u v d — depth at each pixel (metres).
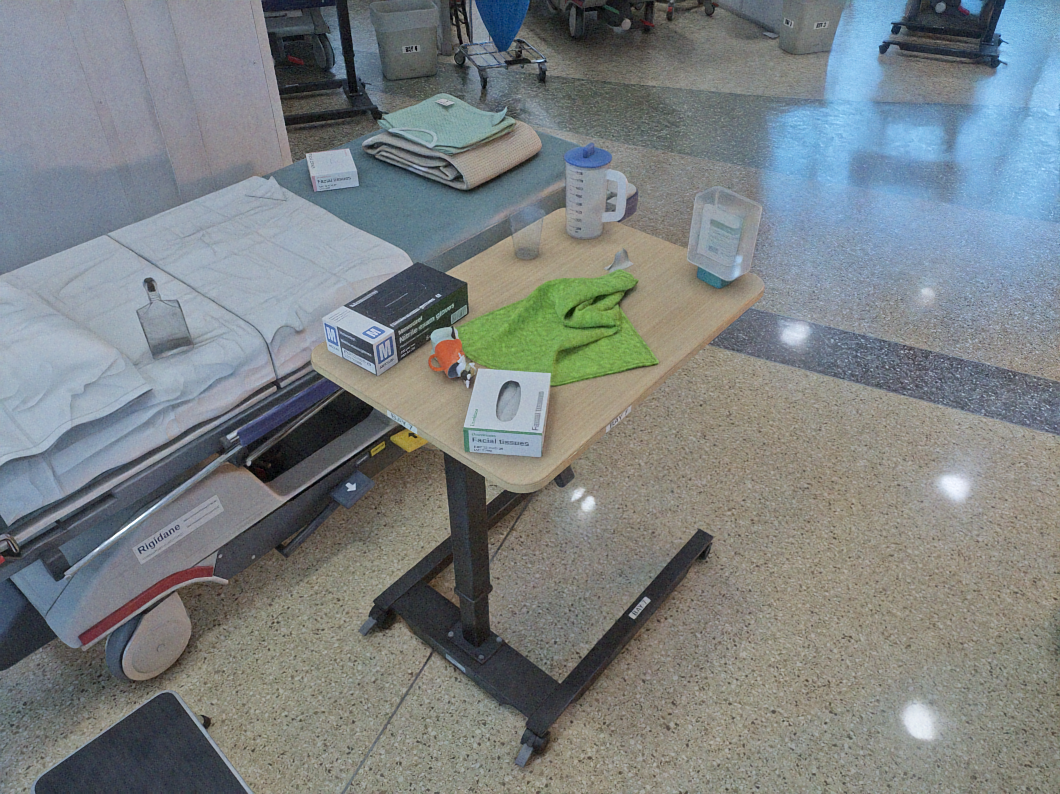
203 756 1.494
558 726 1.782
